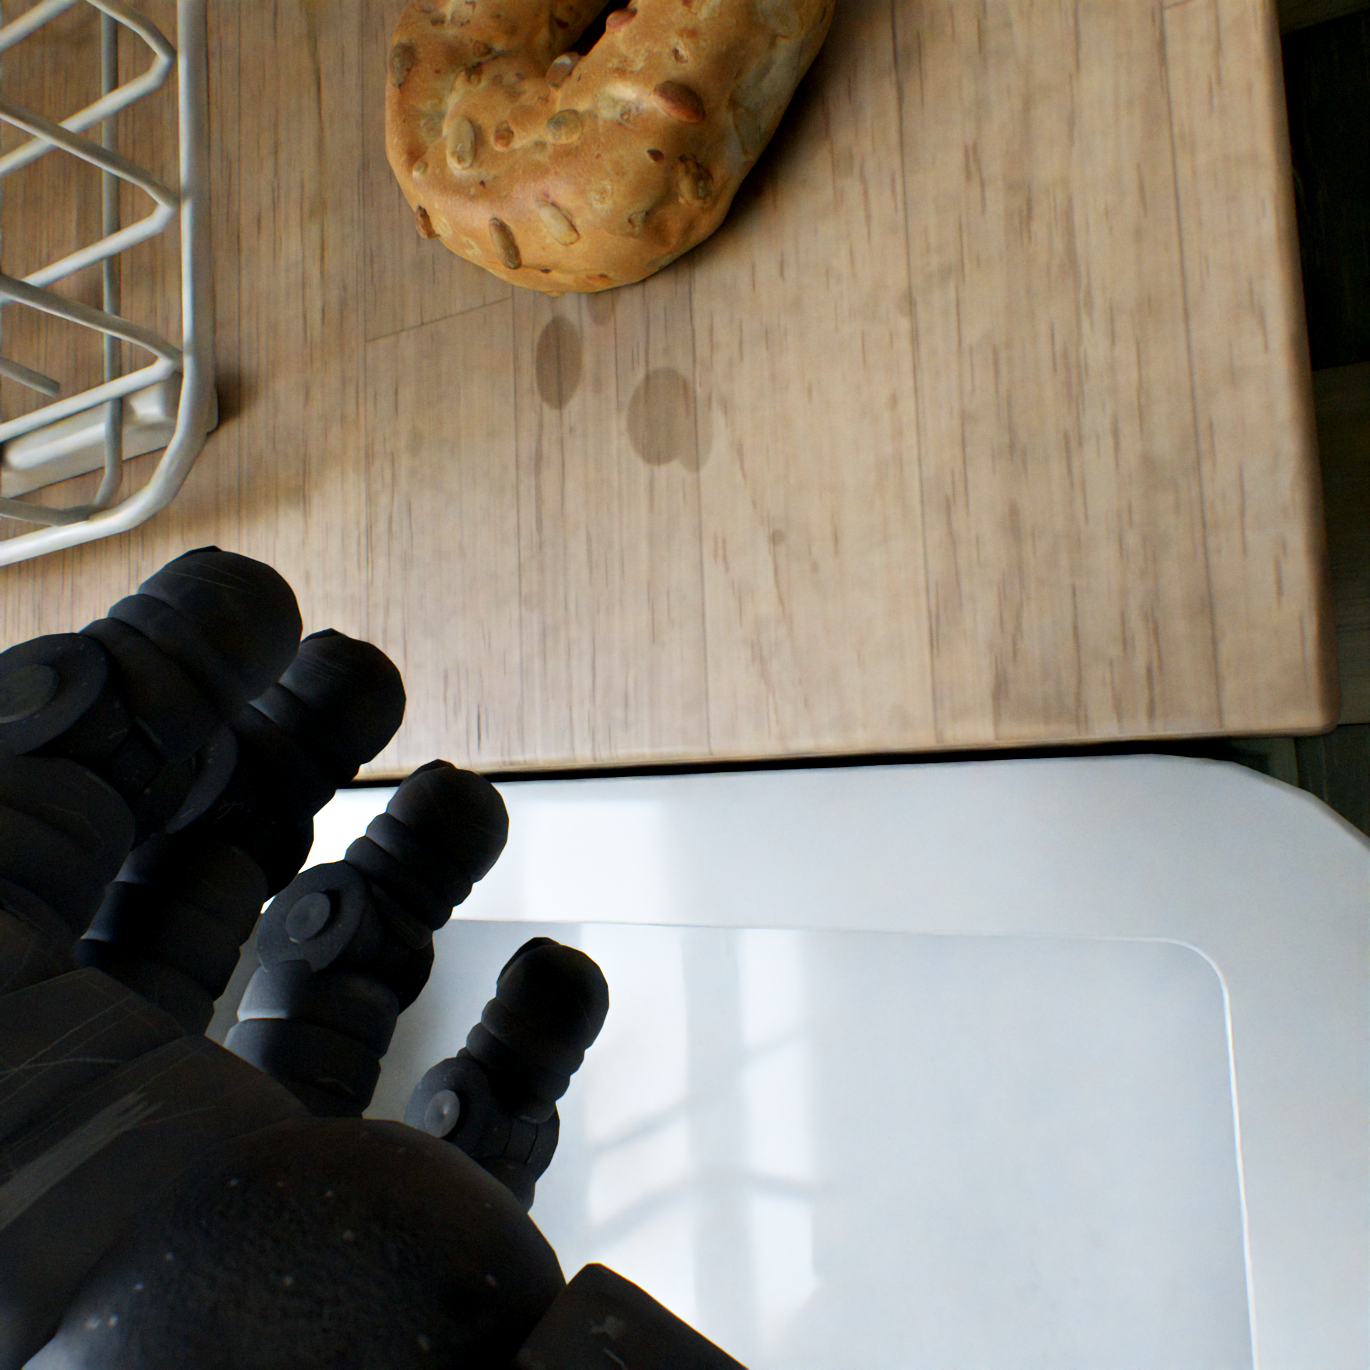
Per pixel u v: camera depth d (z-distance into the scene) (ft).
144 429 0.847
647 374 0.674
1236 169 0.521
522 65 0.666
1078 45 0.560
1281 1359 0.507
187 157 0.778
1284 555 0.500
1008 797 0.583
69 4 0.881
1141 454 0.533
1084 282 0.551
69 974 0.171
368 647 0.395
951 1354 1.307
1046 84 0.567
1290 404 0.503
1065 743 0.558
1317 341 3.147
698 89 0.584
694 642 0.646
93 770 0.296
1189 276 0.528
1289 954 0.516
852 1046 1.391
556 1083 0.405
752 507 0.633
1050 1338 1.255
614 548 0.678
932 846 0.601
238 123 0.879
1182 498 0.523
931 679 0.576
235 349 0.863
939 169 0.592
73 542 0.825
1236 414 0.514
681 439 0.660
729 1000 1.478
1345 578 3.075
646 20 0.577
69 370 0.970
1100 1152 1.242
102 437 0.861
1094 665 0.537
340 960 0.381
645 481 0.670
